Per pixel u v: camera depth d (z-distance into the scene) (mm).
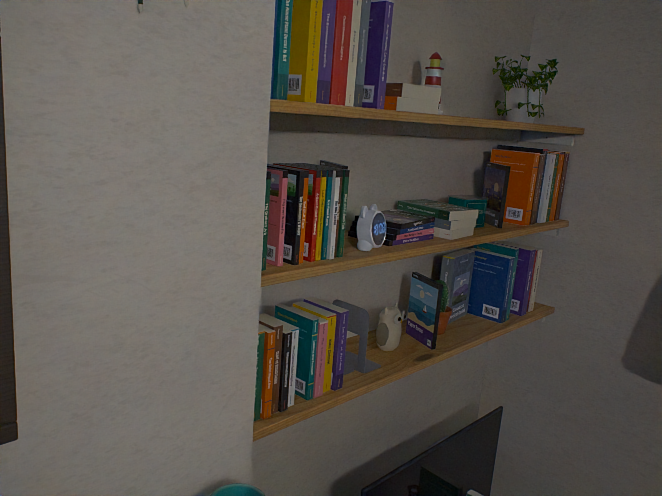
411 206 1689
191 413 919
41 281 713
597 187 2035
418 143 1782
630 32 1913
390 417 1984
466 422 2397
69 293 741
